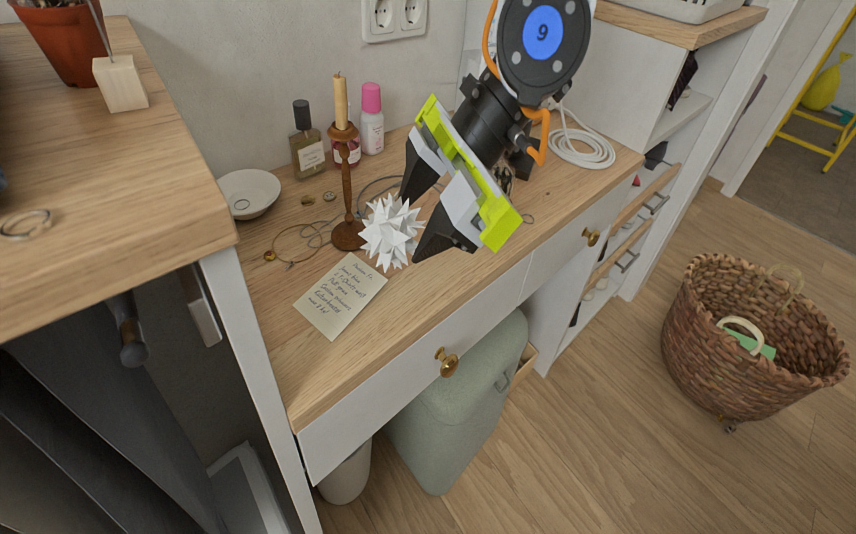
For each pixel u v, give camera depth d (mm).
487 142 306
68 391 278
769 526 1061
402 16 655
